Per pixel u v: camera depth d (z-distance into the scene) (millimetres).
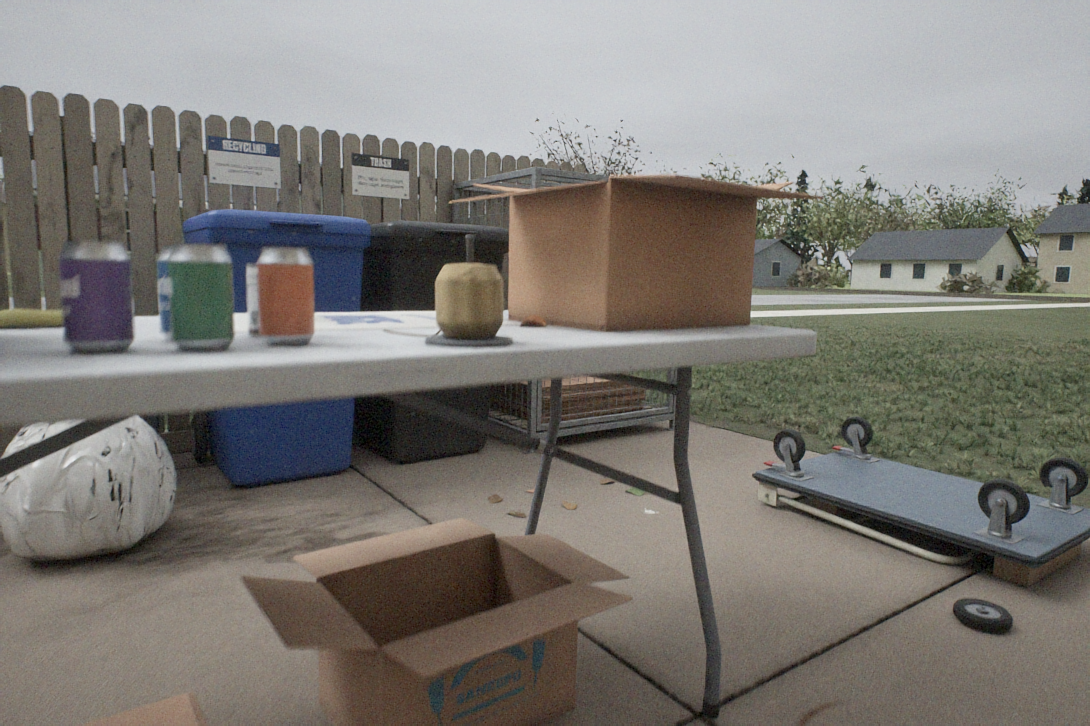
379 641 1373
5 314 989
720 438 3530
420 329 1131
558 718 1287
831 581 1893
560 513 2382
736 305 1356
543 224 1272
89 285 724
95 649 1484
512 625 1088
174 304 761
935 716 1316
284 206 3182
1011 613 1732
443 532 1525
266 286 831
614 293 1154
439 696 1120
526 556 1420
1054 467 2163
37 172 2645
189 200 2954
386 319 1293
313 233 2491
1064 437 3496
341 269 2595
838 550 2109
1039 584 1901
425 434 2948
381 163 3421
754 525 2306
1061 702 1369
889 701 1360
